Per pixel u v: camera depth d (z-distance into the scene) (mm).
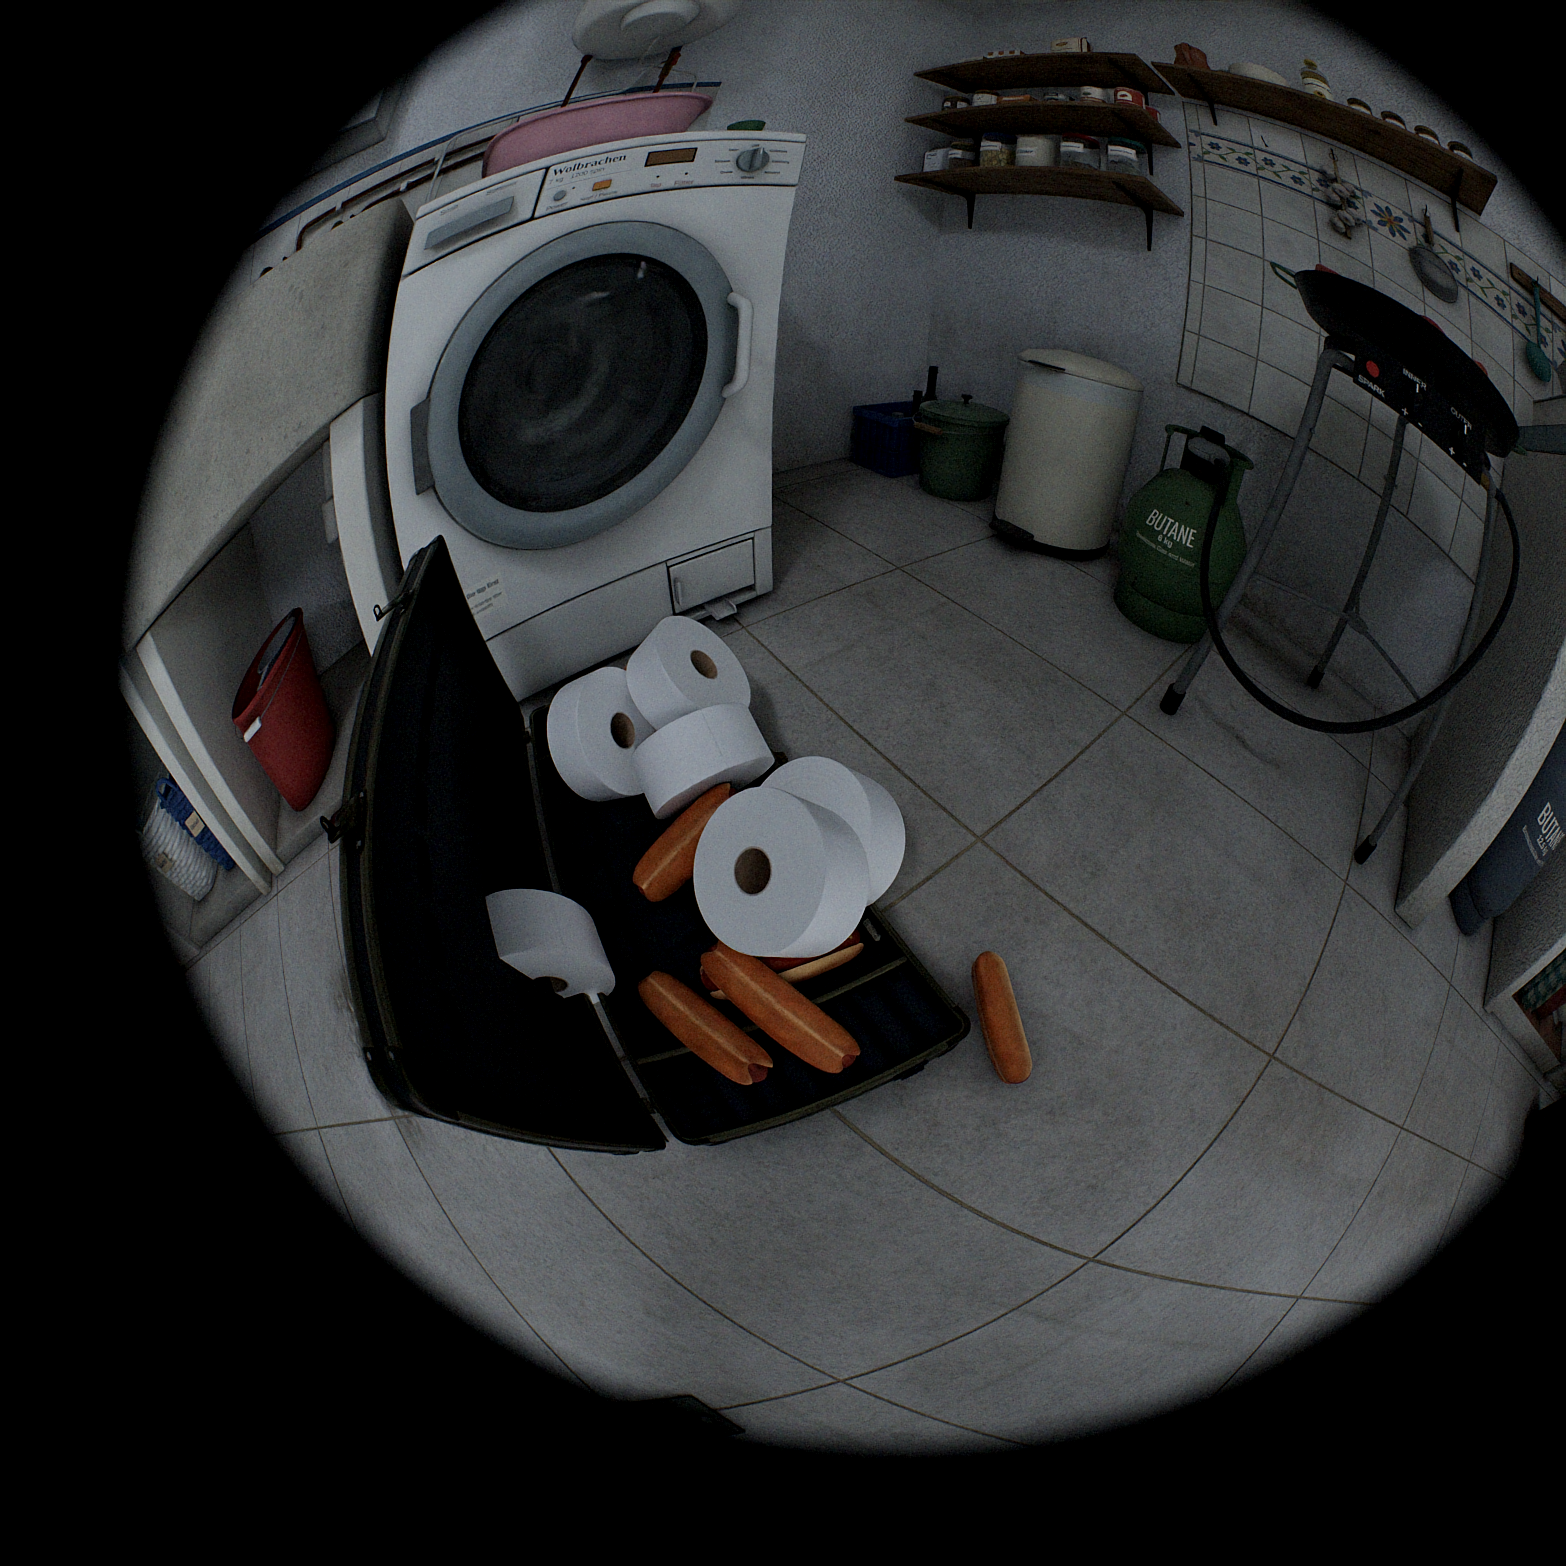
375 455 309
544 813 466
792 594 958
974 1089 374
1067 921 528
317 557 433
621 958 382
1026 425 1045
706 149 329
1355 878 537
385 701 195
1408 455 588
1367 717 854
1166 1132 301
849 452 1577
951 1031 376
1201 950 488
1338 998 380
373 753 161
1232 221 598
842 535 1156
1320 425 766
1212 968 467
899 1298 129
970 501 1371
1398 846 570
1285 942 477
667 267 438
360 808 130
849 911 374
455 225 136
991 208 1060
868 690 785
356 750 160
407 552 400
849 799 439
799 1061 336
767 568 898
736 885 381
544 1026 240
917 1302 123
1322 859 575
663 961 405
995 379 1402
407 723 250
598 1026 301
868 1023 376
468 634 457
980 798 655
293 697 274
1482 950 269
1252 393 871
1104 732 764
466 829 301
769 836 386
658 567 745
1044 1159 300
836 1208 246
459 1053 110
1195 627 945
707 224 447
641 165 290
